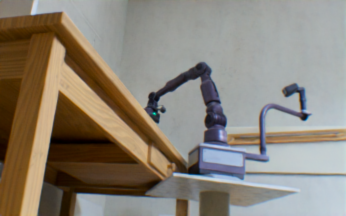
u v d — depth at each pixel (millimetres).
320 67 2997
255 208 2734
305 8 3228
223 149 1854
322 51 3042
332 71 2958
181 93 3248
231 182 1636
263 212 2709
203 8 3515
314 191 2668
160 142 1669
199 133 3068
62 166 1843
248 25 3318
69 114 1472
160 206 2931
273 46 3177
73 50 1033
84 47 1023
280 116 2938
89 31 2979
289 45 3141
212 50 3323
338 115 2820
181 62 3363
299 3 3262
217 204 1780
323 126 2799
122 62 3536
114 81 1196
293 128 2855
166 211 2903
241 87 3118
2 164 1970
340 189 2626
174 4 3623
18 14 1087
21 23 958
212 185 1702
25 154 843
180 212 2135
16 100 1398
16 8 1099
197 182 1677
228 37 3328
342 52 2993
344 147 2703
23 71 960
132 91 3389
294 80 3016
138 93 3364
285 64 3088
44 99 895
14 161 844
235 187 1694
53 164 1824
